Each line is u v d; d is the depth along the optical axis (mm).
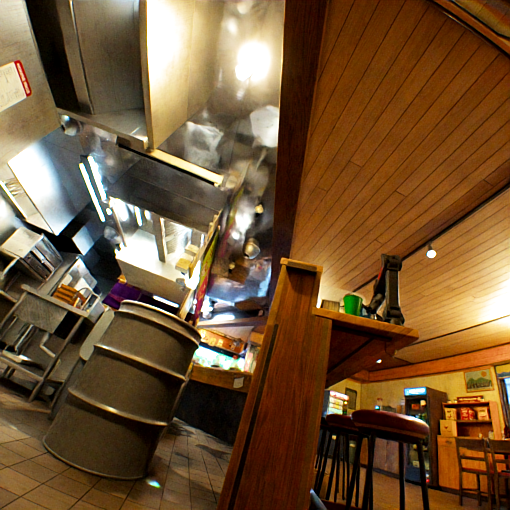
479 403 3621
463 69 1288
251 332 6440
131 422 1091
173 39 1337
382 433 814
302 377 751
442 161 1782
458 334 3876
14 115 1158
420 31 1212
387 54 1355
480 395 3739
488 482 2167
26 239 3422
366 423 858
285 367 770
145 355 1249
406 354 5156
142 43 1154
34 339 2091
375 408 5627
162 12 1125
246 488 574
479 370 3969
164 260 3527
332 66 1492
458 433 3811
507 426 3159
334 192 2306
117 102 1779
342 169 2089
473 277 2702
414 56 1320
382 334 869
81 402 1059
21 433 961
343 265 3183
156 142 1720
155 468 1317
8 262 3570
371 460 766
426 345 4533
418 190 2042
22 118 1216
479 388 3832
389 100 1561
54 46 1692
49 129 1438
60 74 1878
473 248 2366
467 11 757
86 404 1051
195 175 2446
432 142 1695
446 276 2819
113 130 1671
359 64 1442
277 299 920
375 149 1866
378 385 6306
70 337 1810
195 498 1080
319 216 2605
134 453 1066
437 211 2152
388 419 809
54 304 1905
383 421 812
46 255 3774
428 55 1293
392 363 5865
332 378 1673
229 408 3755
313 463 611
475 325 3509
